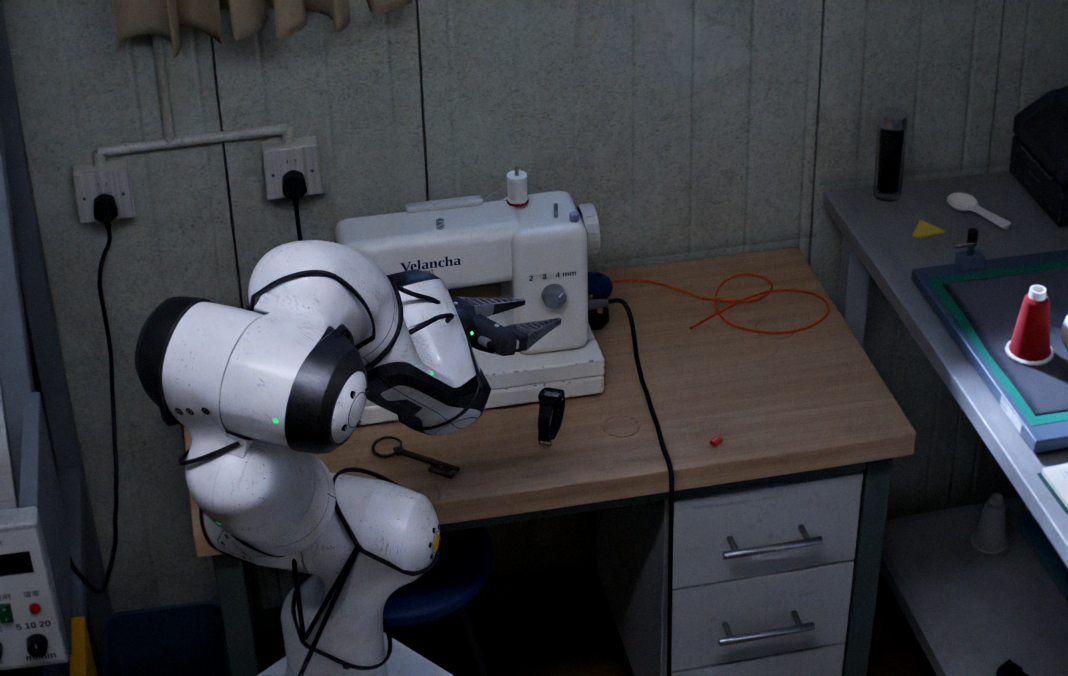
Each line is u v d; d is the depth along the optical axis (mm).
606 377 2803
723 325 2915
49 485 2290
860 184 3100
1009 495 3543
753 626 2841
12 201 2729
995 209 3004
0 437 2407
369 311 1758
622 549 3065
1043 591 3224
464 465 2627
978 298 2716
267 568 3283
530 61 2866
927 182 3086
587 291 2694
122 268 2916
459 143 2917
